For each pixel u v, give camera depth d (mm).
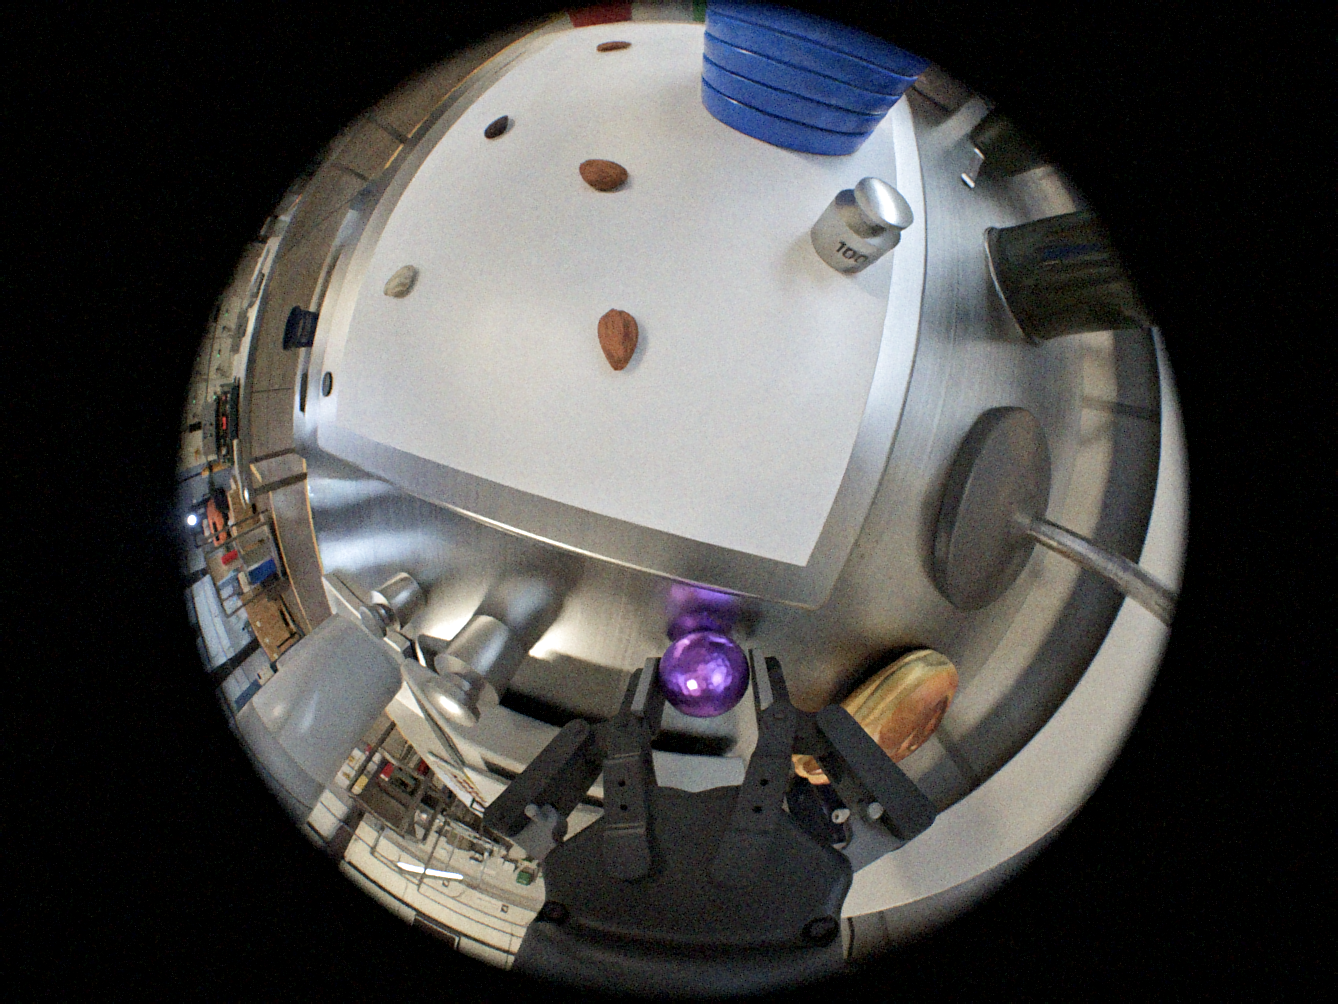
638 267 76
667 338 83
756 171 62
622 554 104
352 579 140
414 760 2475
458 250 69
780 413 89
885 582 133
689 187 66
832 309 79
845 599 135
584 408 89
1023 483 94
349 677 100
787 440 92
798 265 75
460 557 129
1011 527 98
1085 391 86
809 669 149
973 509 103
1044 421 103
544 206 66
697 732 167
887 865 83
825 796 167
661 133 56
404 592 123
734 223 71
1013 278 65
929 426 110
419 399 86
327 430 87
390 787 737
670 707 158
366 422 87
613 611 136
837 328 81
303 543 1187
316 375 93
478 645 117
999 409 98
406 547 129
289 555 1254
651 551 104
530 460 93
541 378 86
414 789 939
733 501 97
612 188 64
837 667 150
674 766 149
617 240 73
